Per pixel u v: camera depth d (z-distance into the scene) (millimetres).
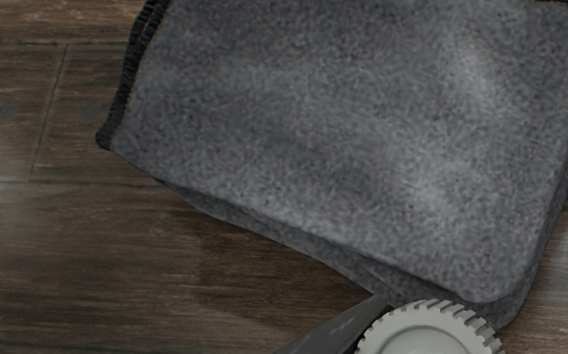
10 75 497
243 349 448
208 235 466
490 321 432
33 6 511
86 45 502
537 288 455
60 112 489
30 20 508
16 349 449
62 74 496
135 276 460
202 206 445
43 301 457
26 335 451
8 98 493
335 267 412
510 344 447
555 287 456
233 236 465
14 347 450
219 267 461
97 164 479
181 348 449
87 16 508
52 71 497
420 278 402
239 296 456
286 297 456
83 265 462
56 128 486
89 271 461
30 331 452
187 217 469
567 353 446
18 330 452
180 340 450
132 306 455
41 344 450
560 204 446
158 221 468
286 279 458
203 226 467
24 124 487
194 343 449
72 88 493
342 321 273
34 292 458
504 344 447
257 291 457
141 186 475
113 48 500
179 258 462
